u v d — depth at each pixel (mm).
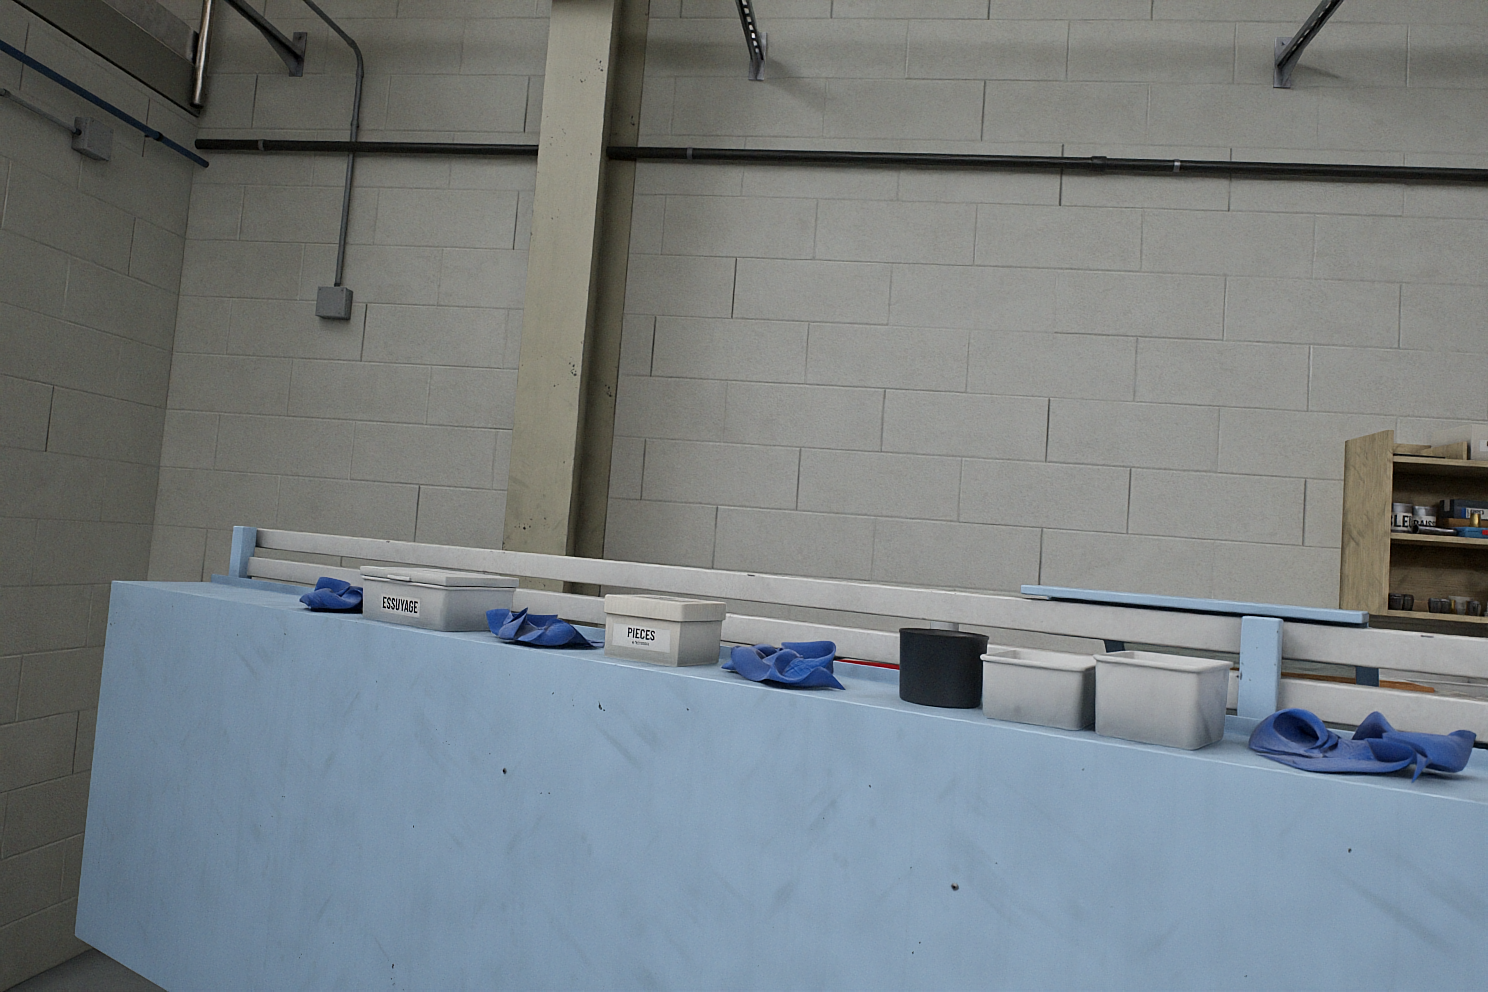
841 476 3268
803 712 1264
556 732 1482
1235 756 1039
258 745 1878
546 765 1487
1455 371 3044
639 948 1366
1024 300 3232
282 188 3605
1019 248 3245
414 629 1693
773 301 3338
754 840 1285
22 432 3005
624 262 3402
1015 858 1106
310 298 3560
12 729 3036
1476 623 2986
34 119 2971
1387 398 3064
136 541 3500
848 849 1214
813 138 3363
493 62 3533
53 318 3091
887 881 1183
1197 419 3134
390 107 3572
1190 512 3117
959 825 1143
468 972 1534
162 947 1992
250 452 3548
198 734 1989
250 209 3616
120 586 2208
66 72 3072
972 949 1122
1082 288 3209
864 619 3225
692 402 3351
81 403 3220
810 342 3313
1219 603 1266
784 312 3331
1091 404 3180
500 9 3544
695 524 3320
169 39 3491
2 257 2897
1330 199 3128
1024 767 1110
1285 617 1327
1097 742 1071
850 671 1479
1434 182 3091
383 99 3578
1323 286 3112
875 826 1198
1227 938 987
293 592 2230
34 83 2961
